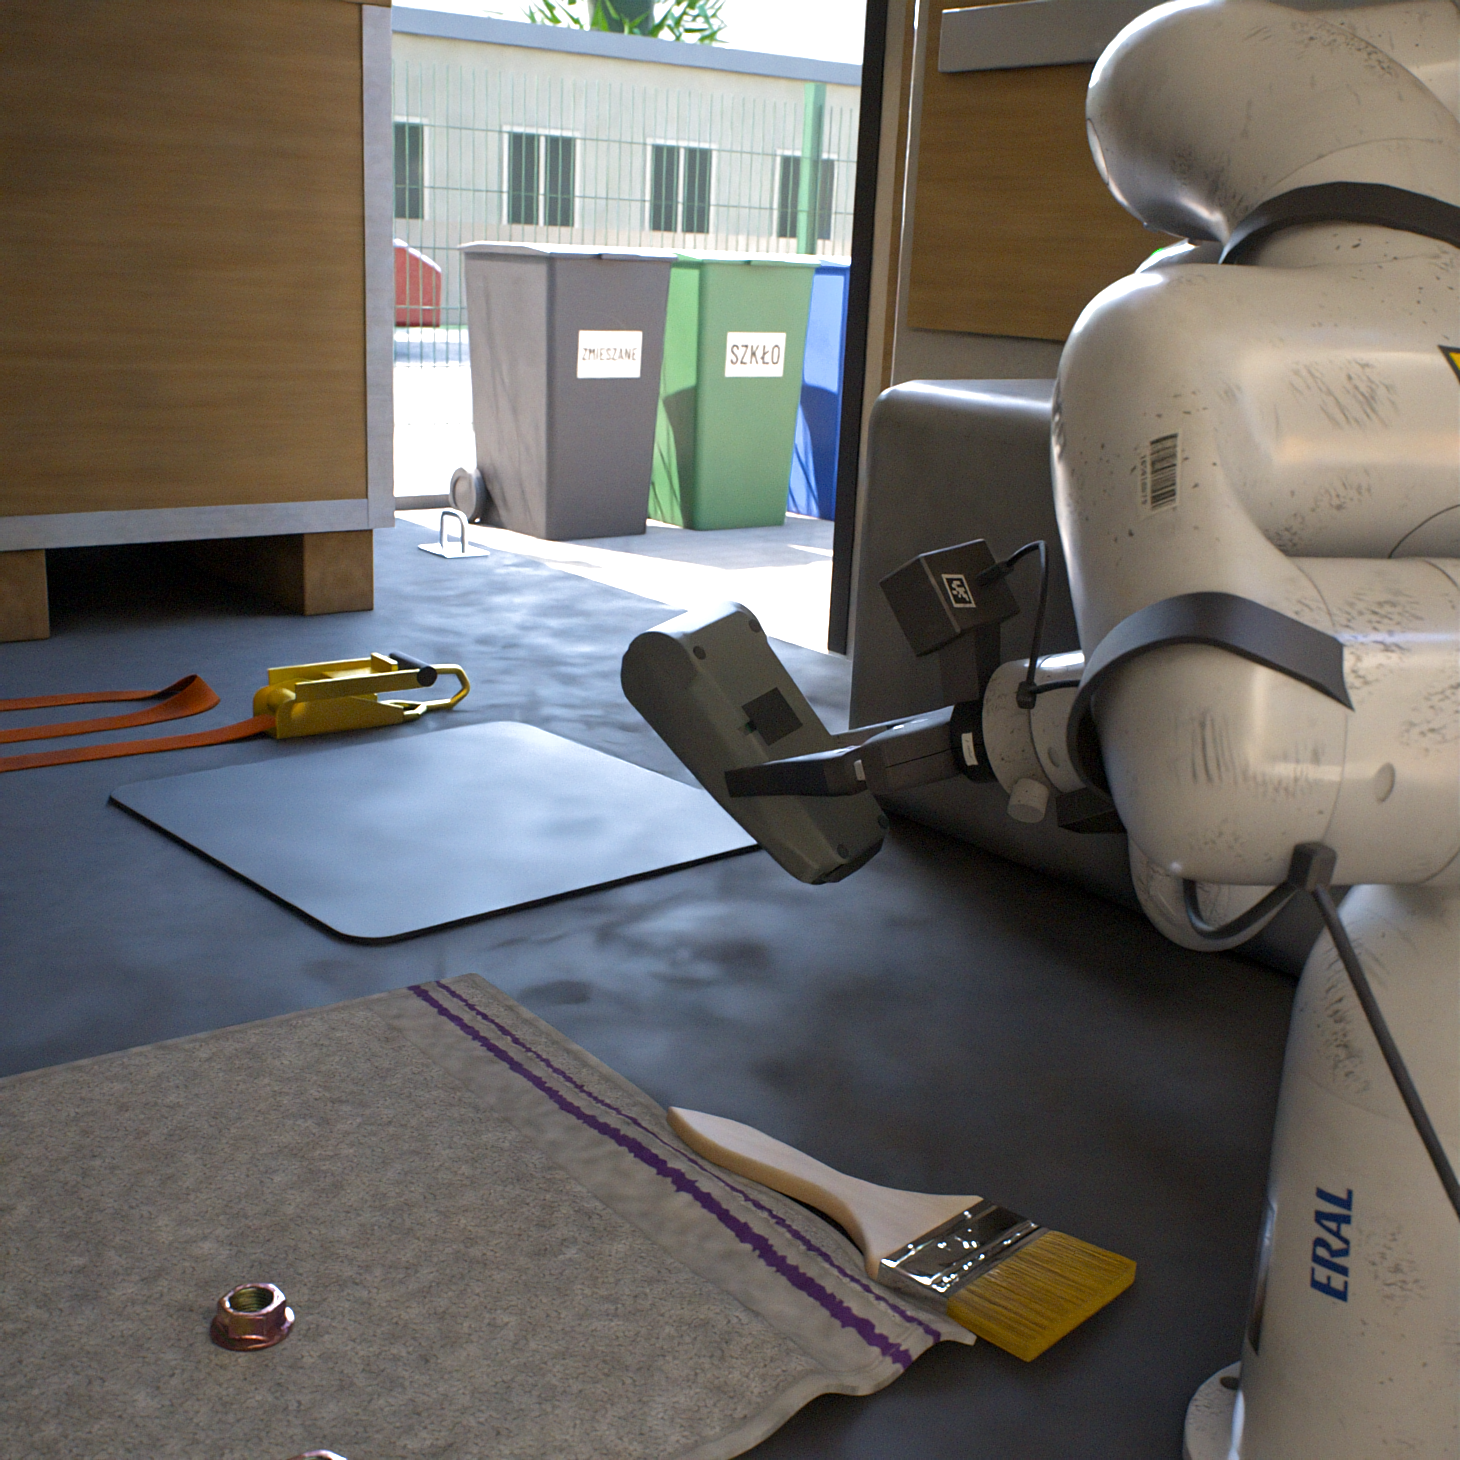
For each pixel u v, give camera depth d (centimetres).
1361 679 46.5
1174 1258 72.7
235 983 95.0
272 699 143.5
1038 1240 71.8
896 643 123.1
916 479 119.3
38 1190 73.2
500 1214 73.0
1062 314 148.6
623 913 107.4
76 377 165.6
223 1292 66.8
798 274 601.5
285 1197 73.5
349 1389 61.5
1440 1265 52.0
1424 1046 50.8
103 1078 83.0
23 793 124.7
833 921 107.7
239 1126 79.2
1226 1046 92.8
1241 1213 76.4
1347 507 53.0
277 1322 64.2
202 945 99.8
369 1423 59.8
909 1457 59.9
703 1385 62.5
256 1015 91.2
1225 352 51.1
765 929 105.9
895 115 172.0
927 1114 83.9
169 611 185.4
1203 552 48.0
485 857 114.8
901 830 125.3
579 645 178.3
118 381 168.0
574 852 116.5
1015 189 151.0
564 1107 82.2
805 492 652.3
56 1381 61.2
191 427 173.2
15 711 145.3
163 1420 59.5
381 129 177.0
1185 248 77.9
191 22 163.9
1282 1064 91.0
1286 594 47.3
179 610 186.1
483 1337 64.8
